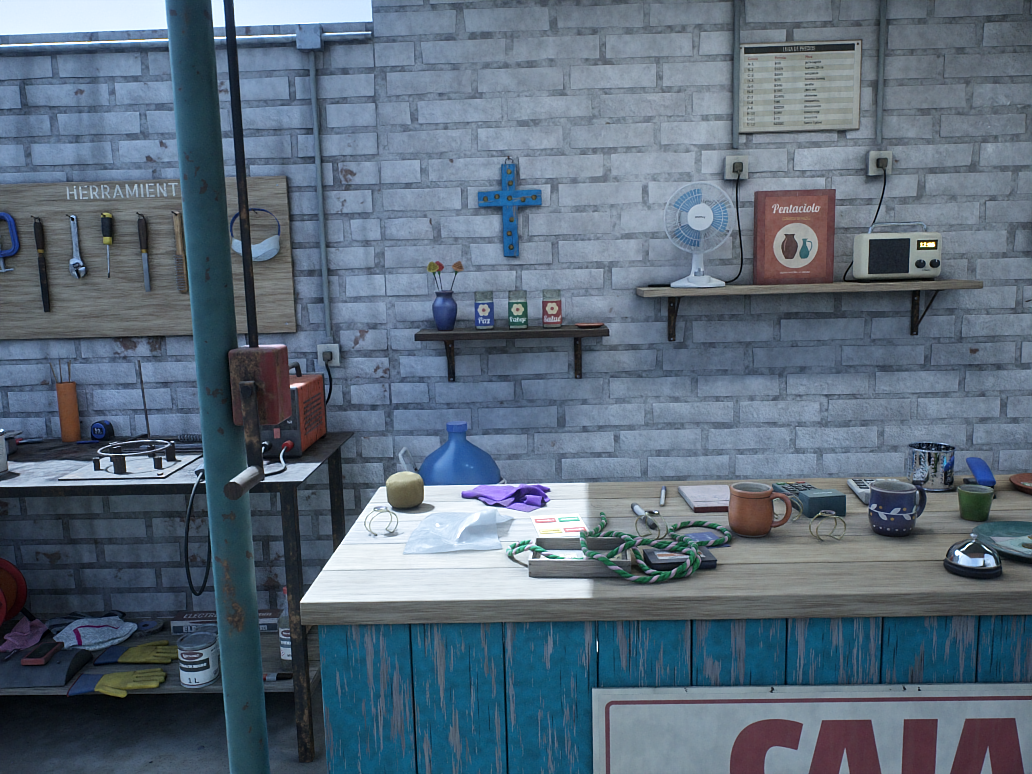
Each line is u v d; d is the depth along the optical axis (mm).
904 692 1351
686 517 1718
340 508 2899
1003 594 1310
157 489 2356
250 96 2800
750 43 2724
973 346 2858
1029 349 2854
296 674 2423
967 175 2776
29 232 2866
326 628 1368
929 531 1593
